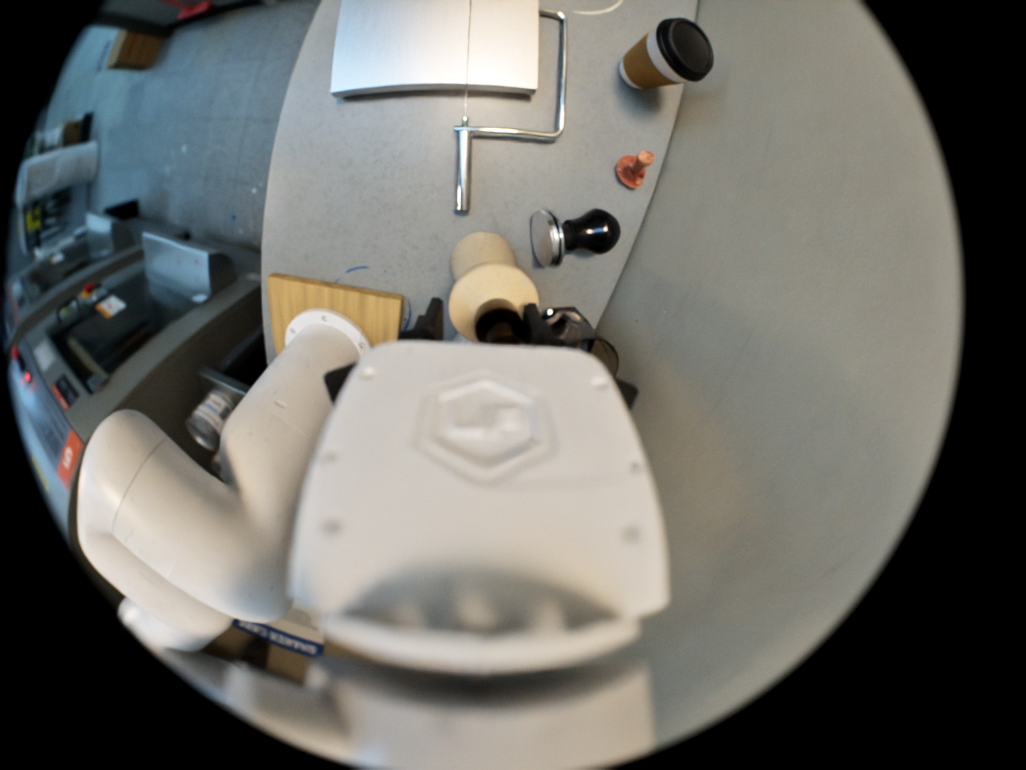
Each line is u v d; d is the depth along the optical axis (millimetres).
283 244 291
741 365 157
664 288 265
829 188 88
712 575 98
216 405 485
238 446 141
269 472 139
